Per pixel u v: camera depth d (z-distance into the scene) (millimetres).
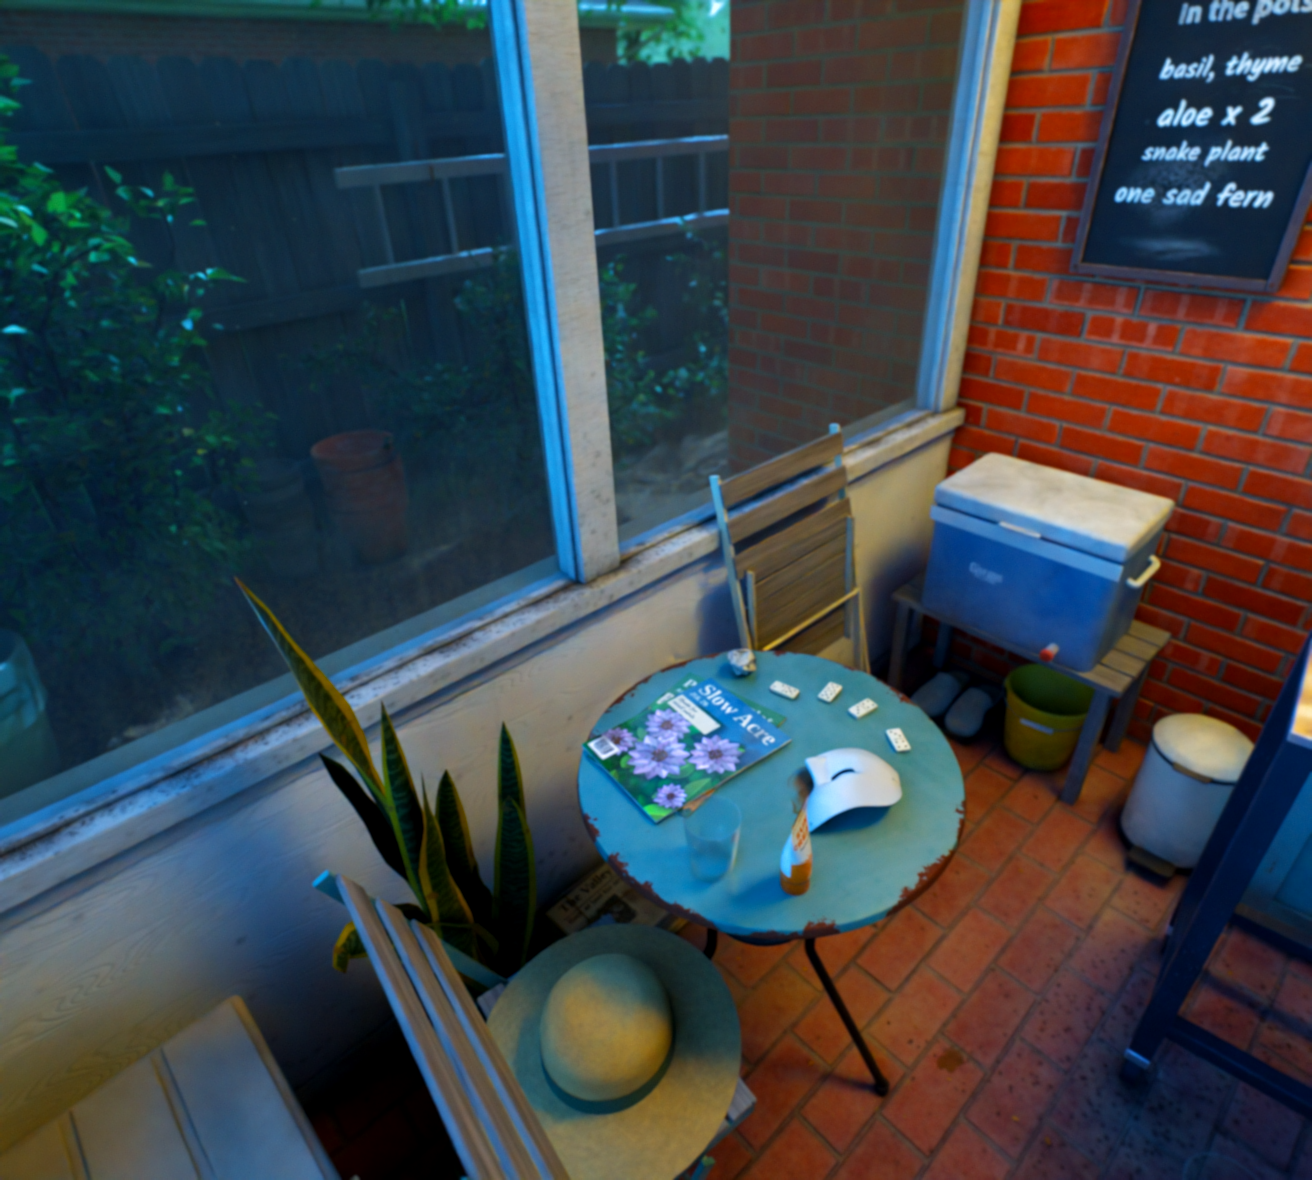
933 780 1178
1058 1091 1455
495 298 3190
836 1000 1408
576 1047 1017
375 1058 1554
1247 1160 1351
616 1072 1001
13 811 988
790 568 1777
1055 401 2013
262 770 1126
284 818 1216
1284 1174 1334
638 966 1116
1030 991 1619
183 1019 1225
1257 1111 1413
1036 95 1783
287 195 2999
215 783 1084
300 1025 1396
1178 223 1662
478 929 1309
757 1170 1366
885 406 2041
